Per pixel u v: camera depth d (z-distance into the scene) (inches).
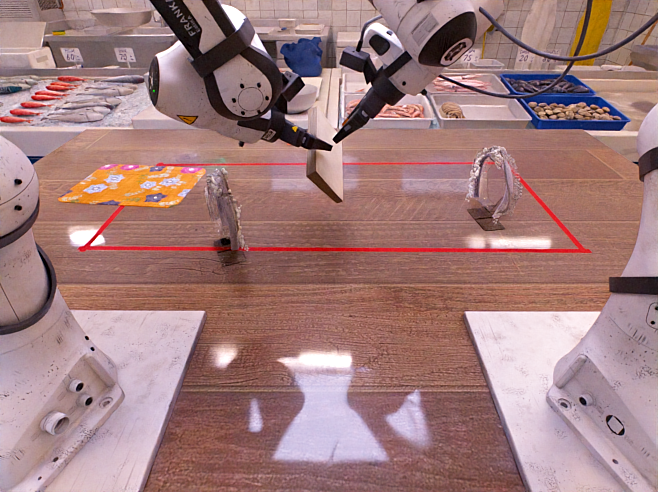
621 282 17.25
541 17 156.80
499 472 18.31
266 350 24.19
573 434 19.20
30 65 82.76
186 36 17.02
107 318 25.61
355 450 19.17
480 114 68.84
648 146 16.05
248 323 26.03
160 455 18.97
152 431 19.36
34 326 16.80
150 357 23.05
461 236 34.39
